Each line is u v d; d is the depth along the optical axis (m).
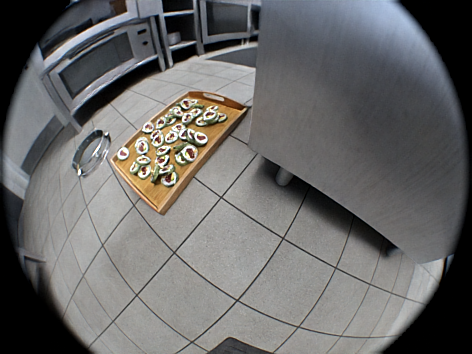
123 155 0.427
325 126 0.156
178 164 0.423
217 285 0.261
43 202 0.289
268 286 0.258
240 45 1.514
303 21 0.075
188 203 0.372
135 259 0.275
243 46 1.465
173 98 0.661
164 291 0.239
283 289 0.251
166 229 0.331
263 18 0.092
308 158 0.216
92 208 0.337
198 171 0.425
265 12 0.085
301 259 0.290
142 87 0.805
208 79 0.775
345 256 0.276
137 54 0.650
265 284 0.262
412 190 0.092
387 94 0.070
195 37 0.930
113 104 0.720
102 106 0.741
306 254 0.296
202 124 0.505
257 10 1.611
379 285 0.187
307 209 0.362
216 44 1.599
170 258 0.292
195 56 1.171
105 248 0.274
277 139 0.232
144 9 0.374
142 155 0.425
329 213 0.351
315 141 0.184
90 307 0.128
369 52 0.057
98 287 0.192
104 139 0.458
